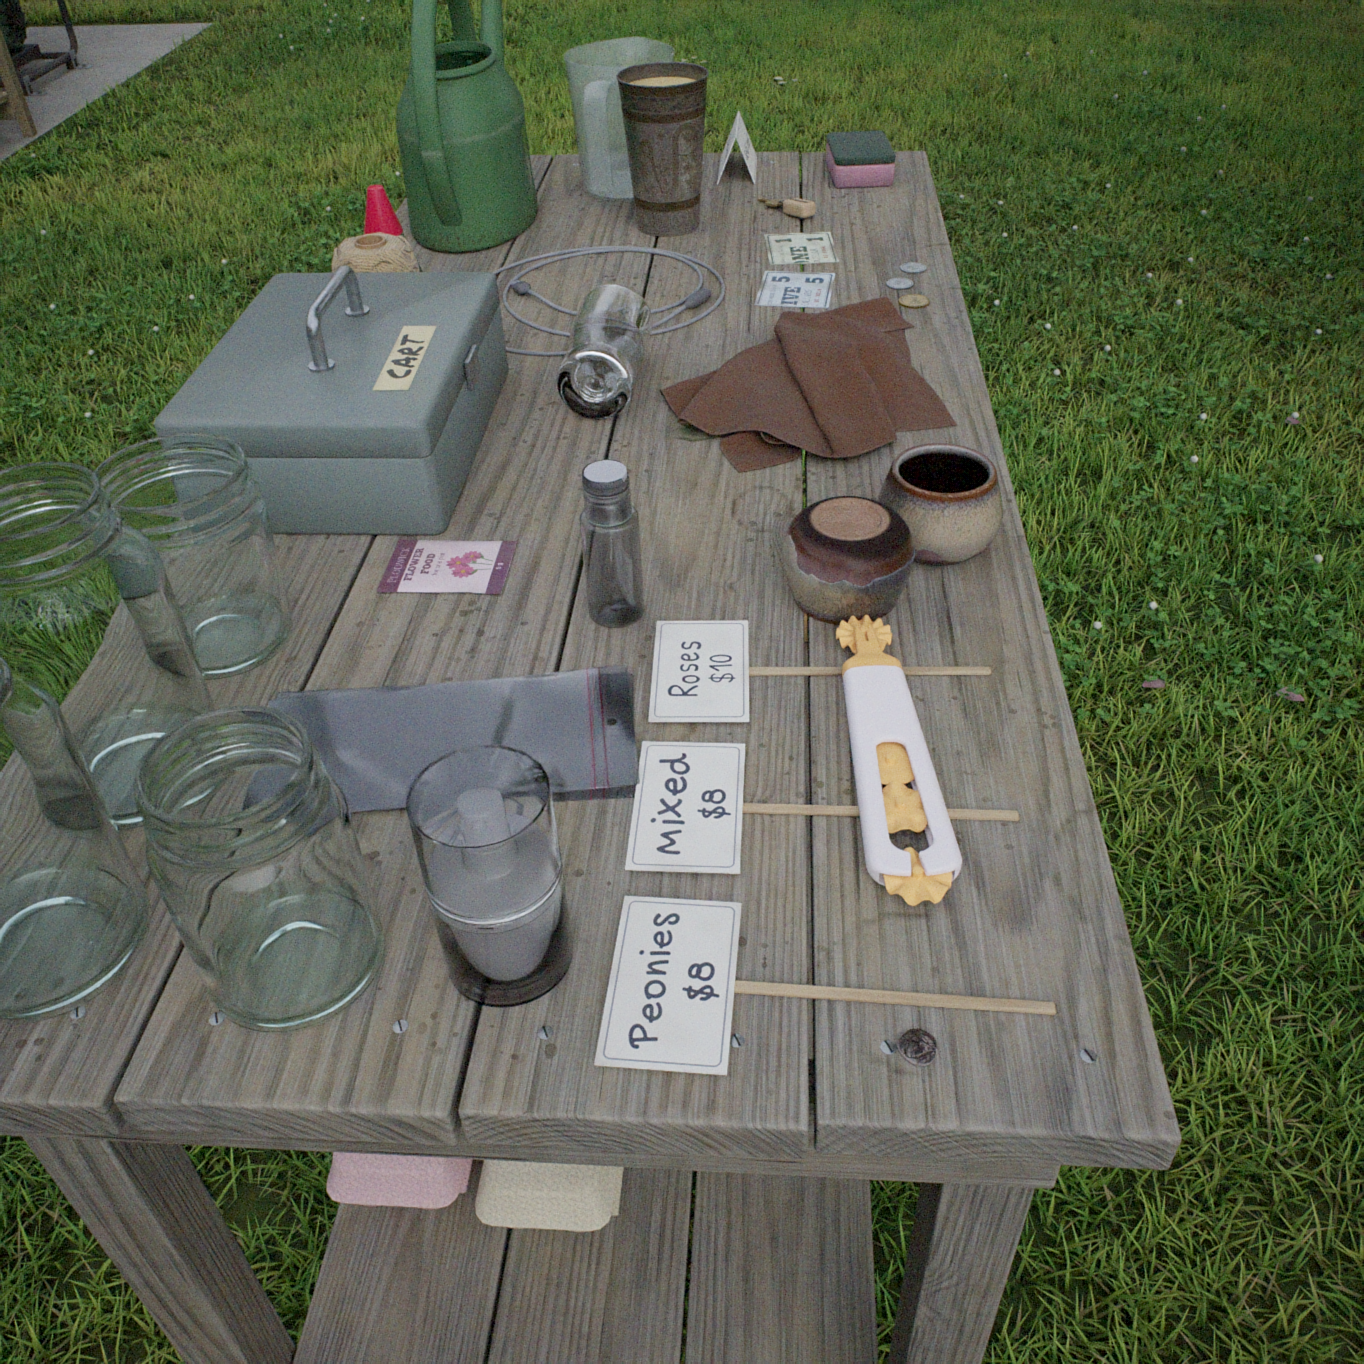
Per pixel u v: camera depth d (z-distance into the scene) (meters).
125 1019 0.537
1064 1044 0.512
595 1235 0.954
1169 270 3.025
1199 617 1.960
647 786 0.631
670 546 0.806
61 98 4.623
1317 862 1.548
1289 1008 1.383
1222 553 2.086
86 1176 0.662
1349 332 2.704
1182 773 1.690
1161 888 1.541
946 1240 0.638
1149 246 3.120
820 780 0.635
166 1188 0.704
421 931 0.569
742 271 1.158
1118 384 2.576
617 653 0.722
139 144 4.100
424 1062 0.515
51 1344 1.144
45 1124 0.518
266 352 0.857
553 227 1.265
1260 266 2.960
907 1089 0.498
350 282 0.885
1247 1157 1.266
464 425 0.868
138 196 3.718
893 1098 0.495
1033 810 0.614
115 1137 0.593
